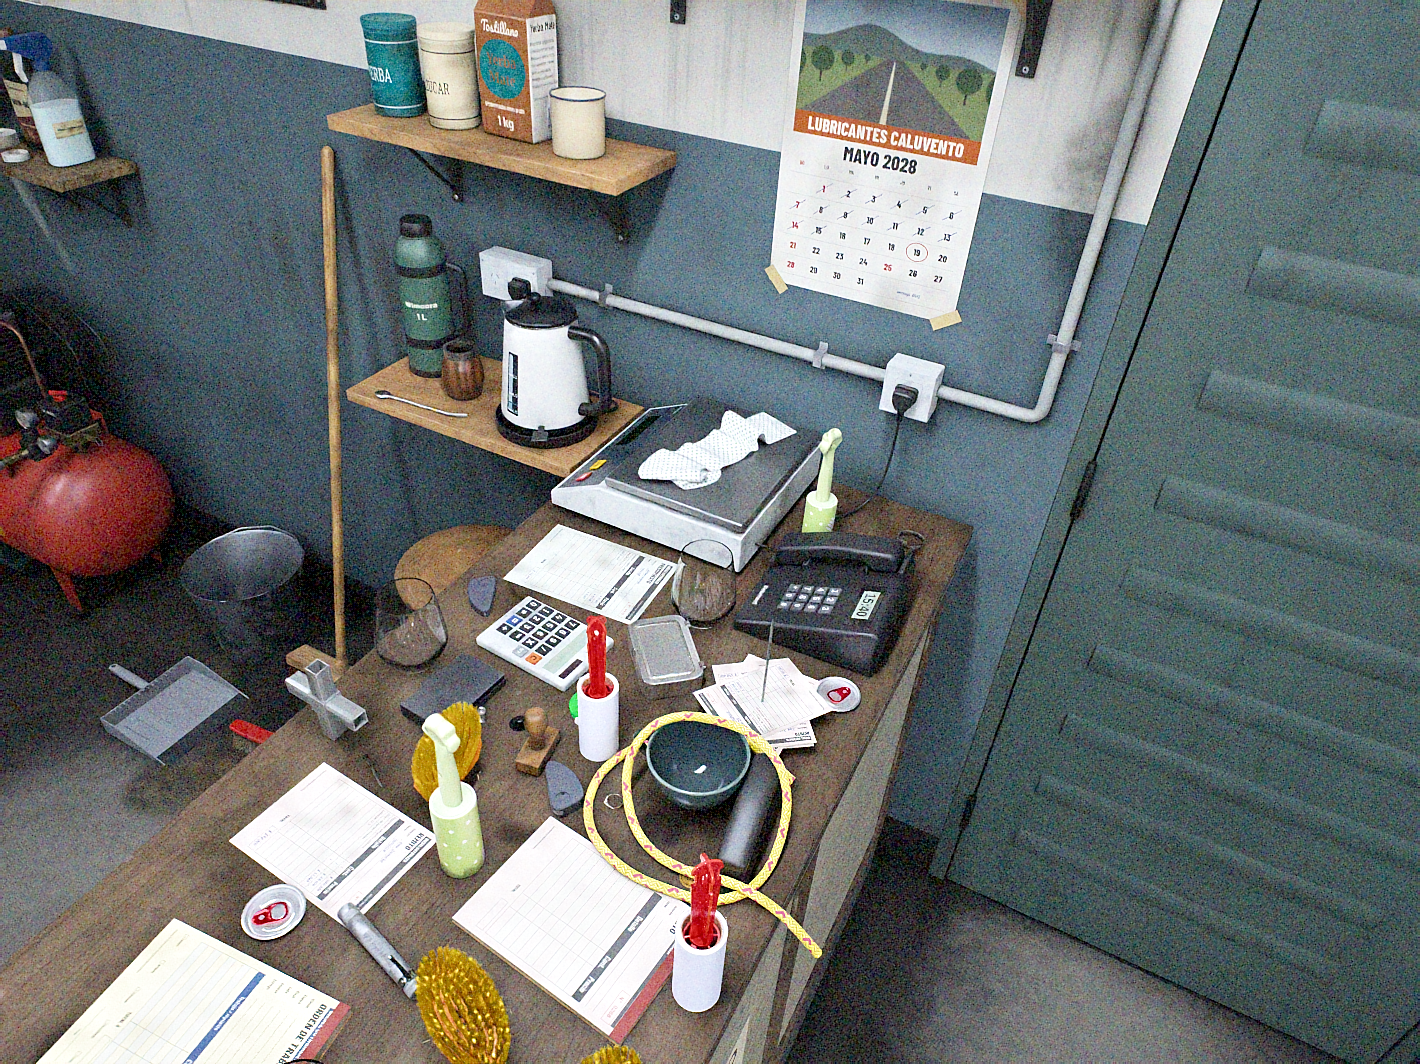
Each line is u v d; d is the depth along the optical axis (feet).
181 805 6.998
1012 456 4.841
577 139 4.559
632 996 2.912
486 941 3.027
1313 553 4.385
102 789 7.072
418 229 5.460
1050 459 4.752
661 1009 2.908
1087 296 4.260
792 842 3.406
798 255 4.810
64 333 7.821
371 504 7.736
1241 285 3.954
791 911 3.907
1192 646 4.931
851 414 5.158
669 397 5.692
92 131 6.925
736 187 4.781
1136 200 3.967
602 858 3.287
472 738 3.505
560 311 5.141
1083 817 5.899
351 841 3.312
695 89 4.614
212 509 9.014
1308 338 3.940
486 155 4.673
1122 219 4.029
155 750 7.362
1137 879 5.953
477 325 6.126
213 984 2.858
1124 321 4.241
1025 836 6.204
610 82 4.804
